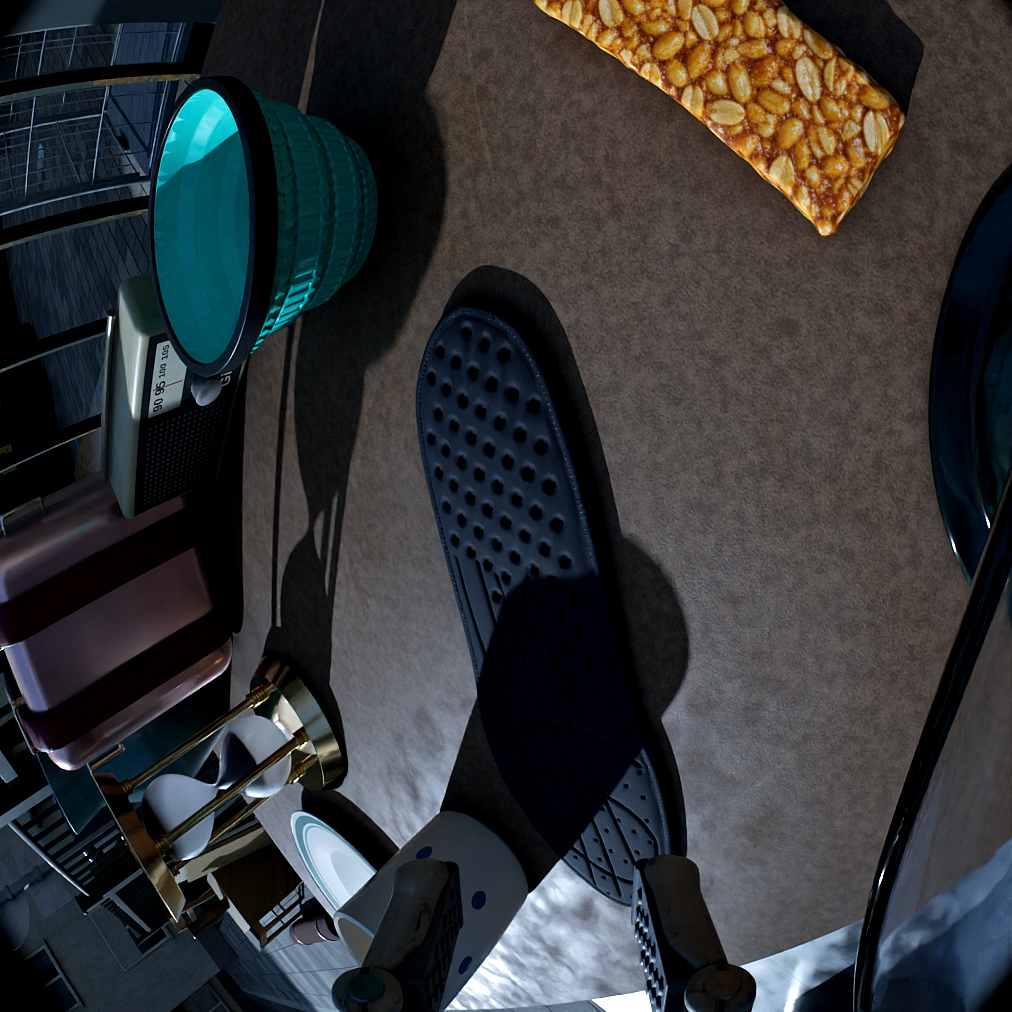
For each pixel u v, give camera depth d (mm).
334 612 345
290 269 194
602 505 218
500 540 240
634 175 176
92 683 327
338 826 457
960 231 122
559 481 216
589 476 218
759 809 213
